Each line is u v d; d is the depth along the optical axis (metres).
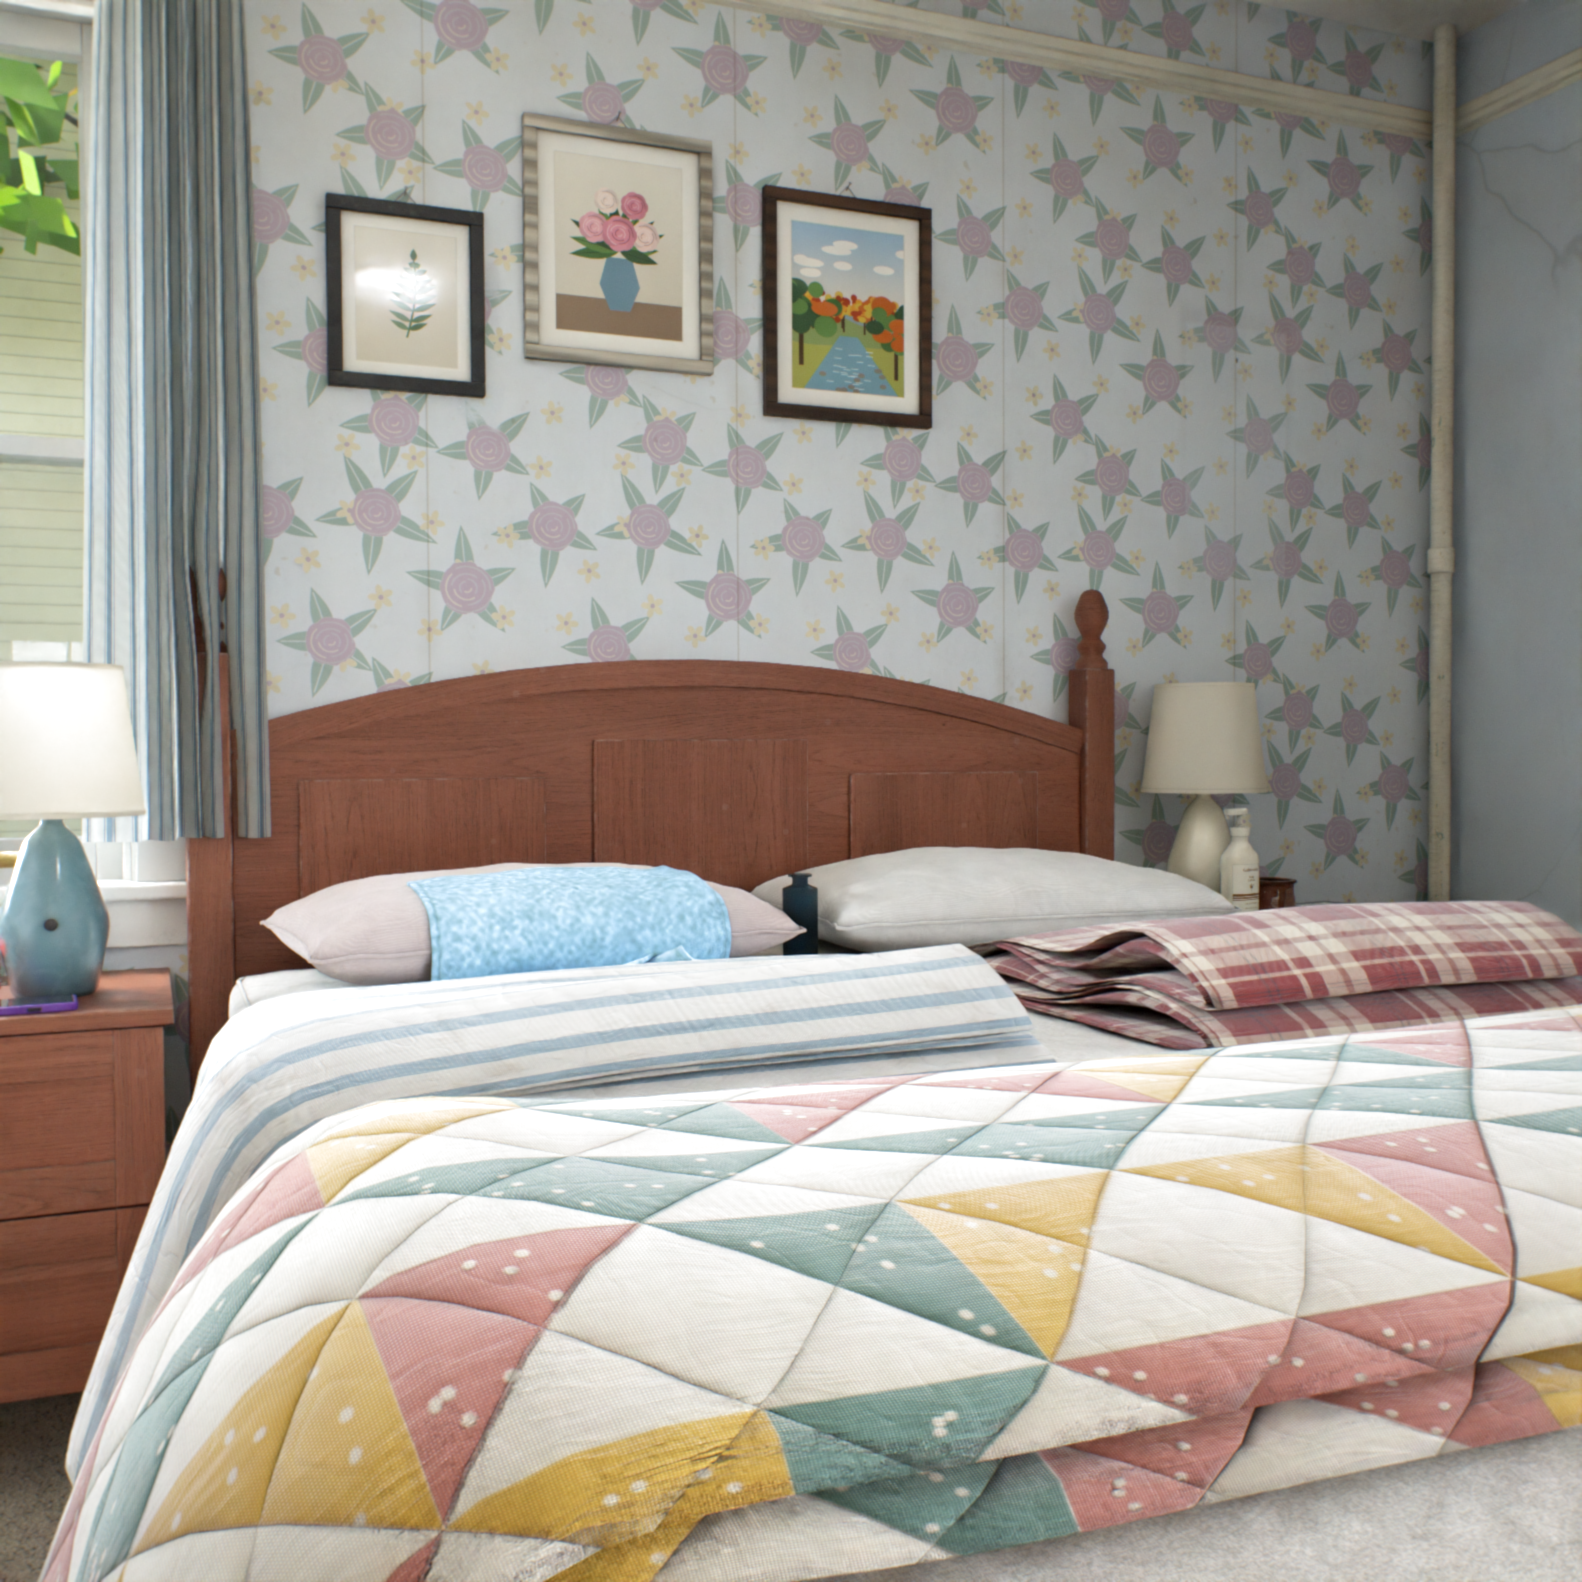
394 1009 1.336
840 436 2.766
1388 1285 0.679
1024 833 2.849
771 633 2.725
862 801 2.720
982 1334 0.618
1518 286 3.115
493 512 2.531
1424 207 3.271
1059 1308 0.639
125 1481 0.659
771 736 2.659
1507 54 3.131
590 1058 1.290
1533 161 3.077
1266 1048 1.115
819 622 2.759
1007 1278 0.656
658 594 2.643
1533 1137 0.838
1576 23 2.980
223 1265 0.756
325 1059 1.259
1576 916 3.013
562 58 2.556
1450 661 3.223
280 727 2.344
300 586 2.418
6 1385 1.920
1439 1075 0.996
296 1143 0.890
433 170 2.480
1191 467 3.059
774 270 2.690
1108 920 2.330
